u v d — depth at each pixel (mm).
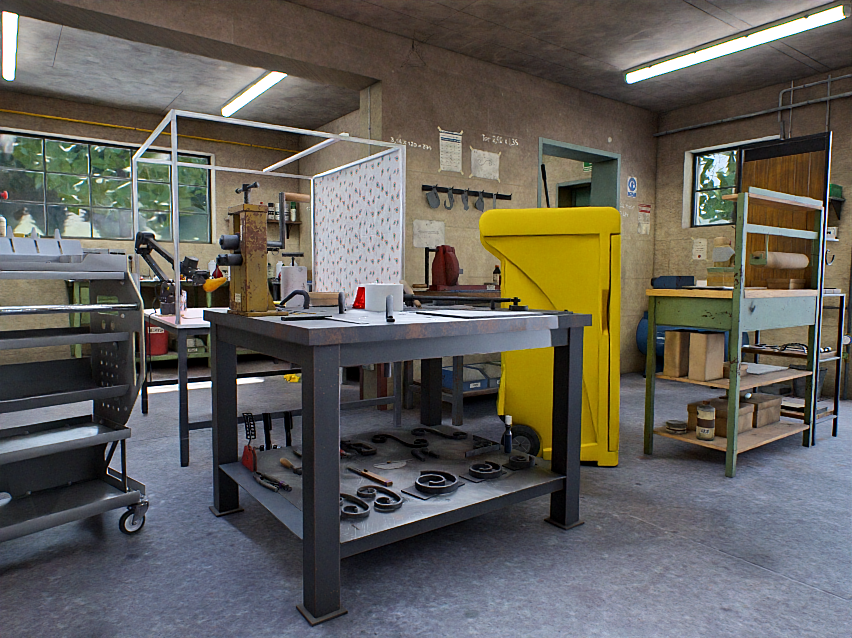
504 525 2238
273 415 3131
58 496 2175
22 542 2067
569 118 5107
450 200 4324
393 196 3599
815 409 3320
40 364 2214
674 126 5753
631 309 5817
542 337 2081
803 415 3397
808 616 1648
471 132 4462
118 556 1970
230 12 3352
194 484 2652
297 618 1621
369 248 3882
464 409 4188
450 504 1916
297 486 2069
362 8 3627
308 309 2370
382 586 1792
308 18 3633
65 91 5320
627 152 5624
